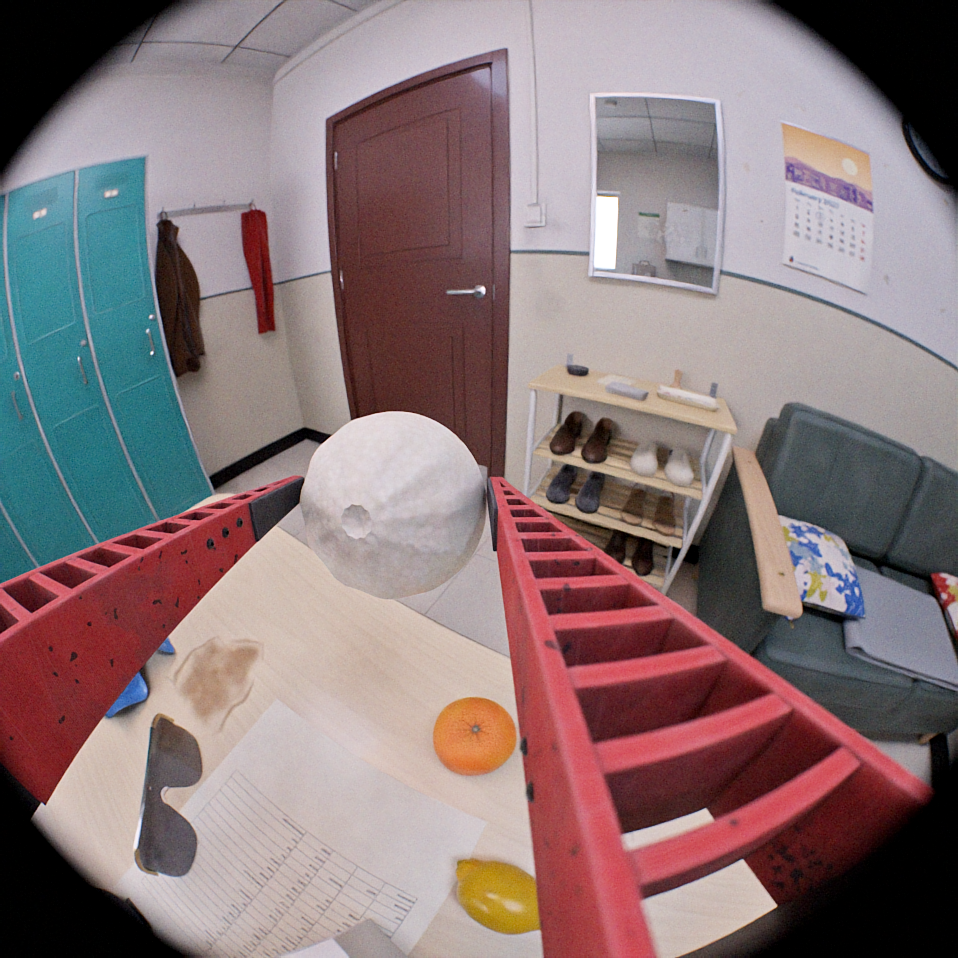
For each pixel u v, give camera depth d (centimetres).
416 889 12.2
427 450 10.0
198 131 90.4
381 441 9.8
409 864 13.9
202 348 144.2
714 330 91.0
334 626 32.2
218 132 100.5
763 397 90.8
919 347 45.5
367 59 83.4
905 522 54.8
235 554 7.6
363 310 161.4
